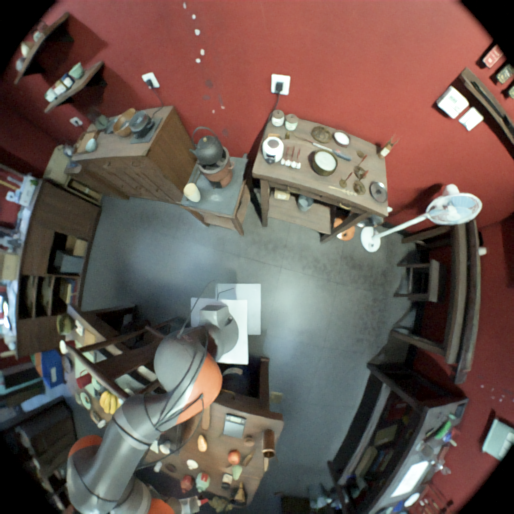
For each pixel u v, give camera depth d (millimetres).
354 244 1394
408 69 265
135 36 303
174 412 279
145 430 227
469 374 490
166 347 361
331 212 1179
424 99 318
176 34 336
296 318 1331
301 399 1216
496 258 475
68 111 606
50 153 914
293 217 1186
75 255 1358
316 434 1141
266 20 291
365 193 610
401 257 1349
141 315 1391
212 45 394
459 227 675
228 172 890
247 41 374
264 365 1181
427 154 515
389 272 1337
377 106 461
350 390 1197
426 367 908
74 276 1300
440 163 504
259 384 944
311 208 1190
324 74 434
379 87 384
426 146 483
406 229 1246
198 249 1455
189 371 339
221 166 782
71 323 657
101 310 978
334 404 1185
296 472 1062
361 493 754
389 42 225
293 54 393
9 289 548
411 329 1234
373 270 1350
